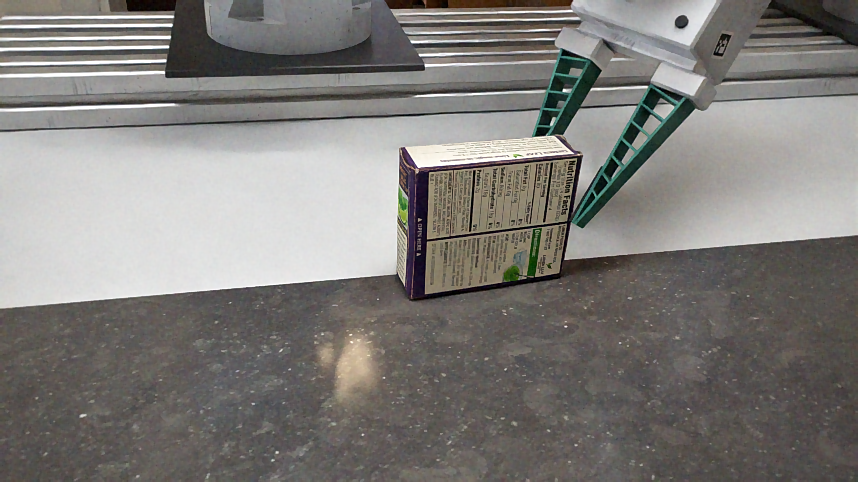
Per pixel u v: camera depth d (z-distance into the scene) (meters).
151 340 0.361
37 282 0.400
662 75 0.382
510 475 0.302
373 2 0.707
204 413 0.323
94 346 0.356
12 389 0.330
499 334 0.376
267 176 0.511
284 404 0.329
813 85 0.675
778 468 0.312
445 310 0.391
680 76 0.377
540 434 0.321
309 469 0.300
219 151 0.539
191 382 0.338
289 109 0.584
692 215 0.492
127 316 0.375
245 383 0.339
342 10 0.580
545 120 0.426
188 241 0.439
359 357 0.357
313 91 0.588
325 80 0.578
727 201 0.510
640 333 0.382
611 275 0.425
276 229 0.454
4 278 0.402
